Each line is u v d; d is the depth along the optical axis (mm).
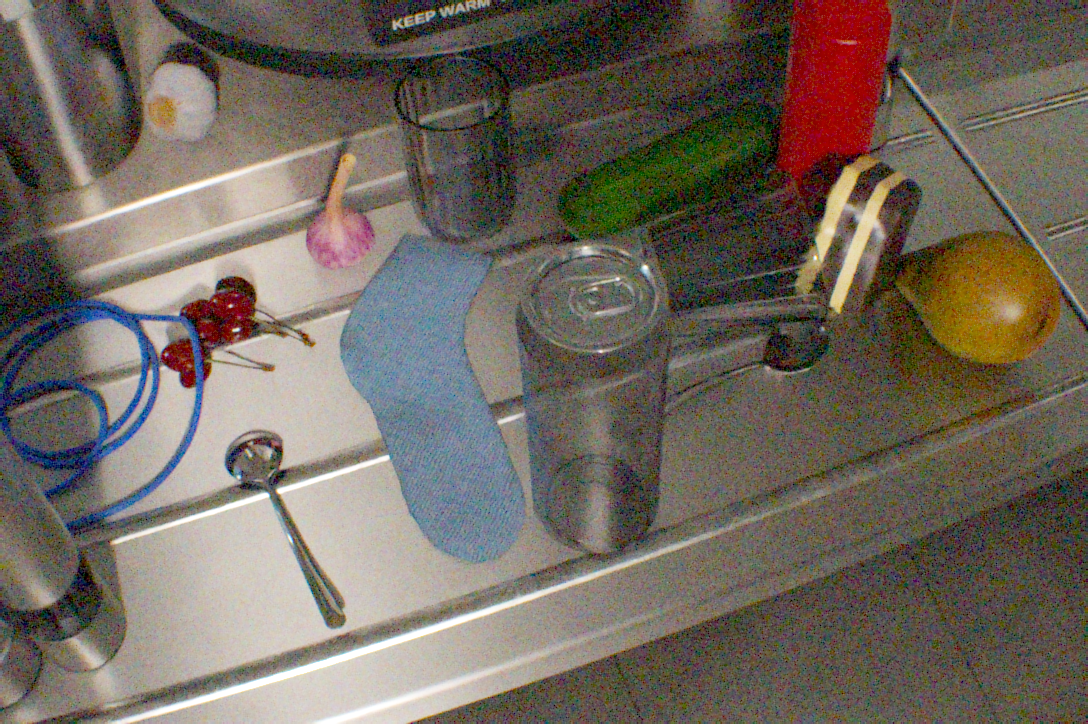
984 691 1451
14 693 599
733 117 757
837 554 651
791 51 673
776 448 684
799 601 1542
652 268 537
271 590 646
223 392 722
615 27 816
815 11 639
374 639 625
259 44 757
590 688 1489
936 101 843
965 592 1533
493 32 741
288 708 607
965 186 794
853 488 667
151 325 754
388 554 656
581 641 625
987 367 709
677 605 633
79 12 667
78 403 721
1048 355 712
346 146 768
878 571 1560
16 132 708
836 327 731
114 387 727
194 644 628
